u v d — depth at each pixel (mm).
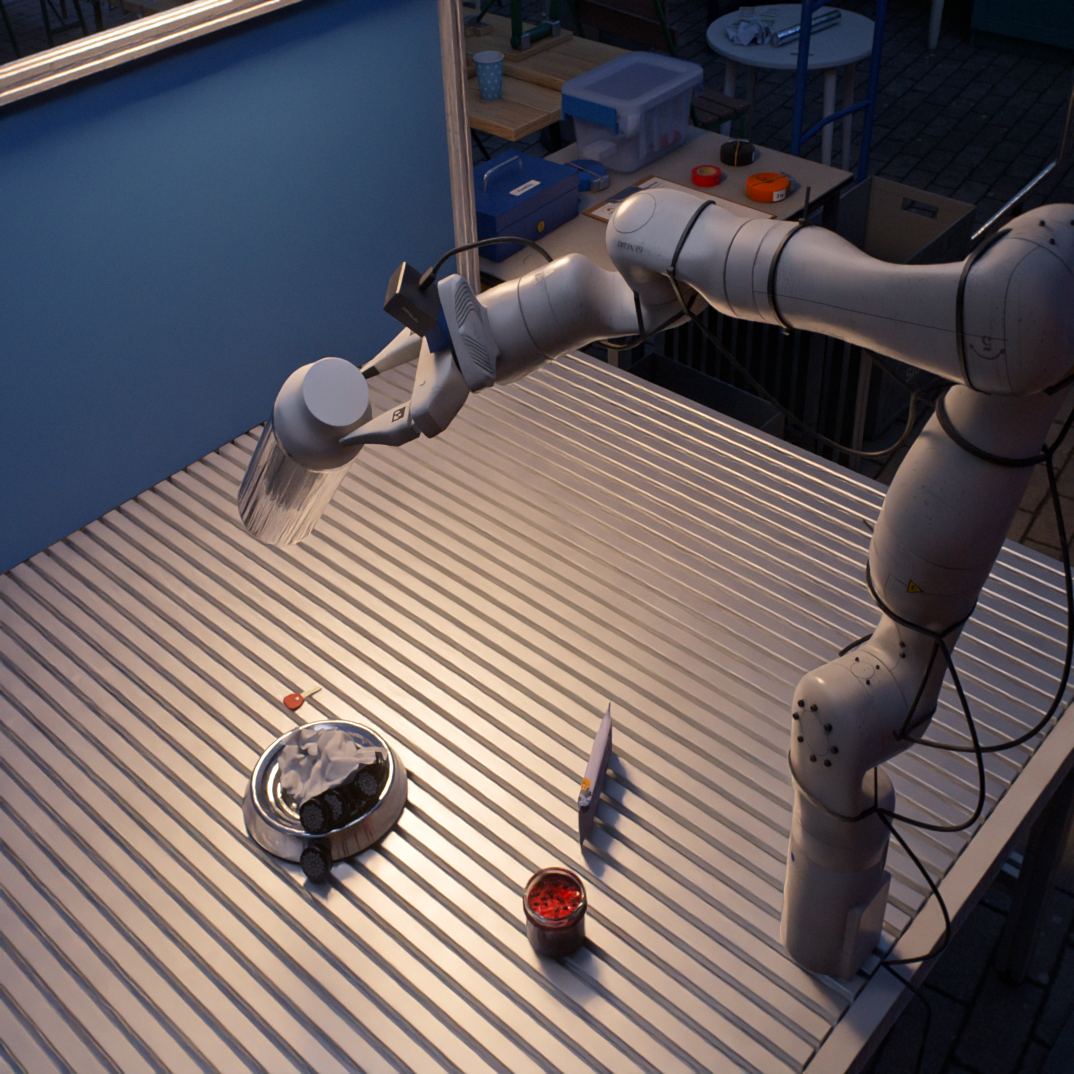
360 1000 1281
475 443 2035
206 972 1328
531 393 2131
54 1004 1307
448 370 1104
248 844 1448
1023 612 1681
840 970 1273
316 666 1651
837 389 3064
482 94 3052
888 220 3434
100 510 1913
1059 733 1513
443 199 2228
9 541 1814
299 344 2095
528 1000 1273
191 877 1405
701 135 2889
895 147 4704
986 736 1510
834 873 1198
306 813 1393
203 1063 1251
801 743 1157
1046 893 1964
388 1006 1278
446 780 1495
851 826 1149
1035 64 5290
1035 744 1498
